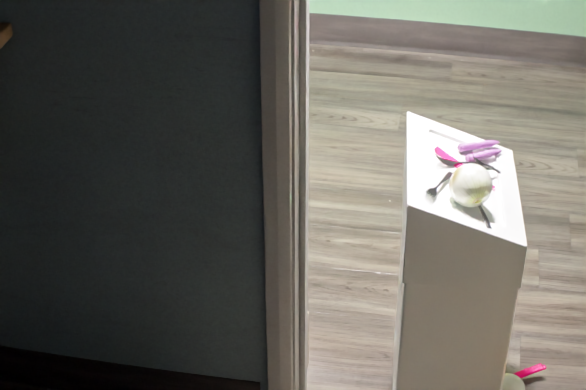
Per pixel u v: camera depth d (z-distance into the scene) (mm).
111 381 2281
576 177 3071
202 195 1970
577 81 3596
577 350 2429
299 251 2059
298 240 2031
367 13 3735
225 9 1754
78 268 2122
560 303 2579
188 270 2074
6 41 1817
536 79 3604
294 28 1753
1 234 2110
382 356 2423
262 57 1777
